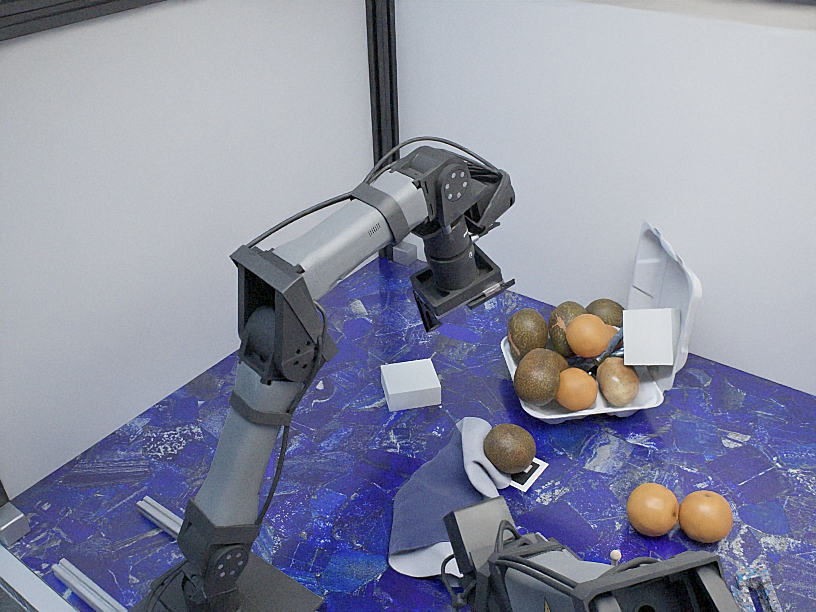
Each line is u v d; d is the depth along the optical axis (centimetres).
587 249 144.2
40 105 99.7
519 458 111.7
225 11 118.7
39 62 97.7
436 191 86.4
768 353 131.9
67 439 119.8
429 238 92.4
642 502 103.8
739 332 133.4
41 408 114.2
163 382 132.6
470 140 148.7
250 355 84.1
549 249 149.4
